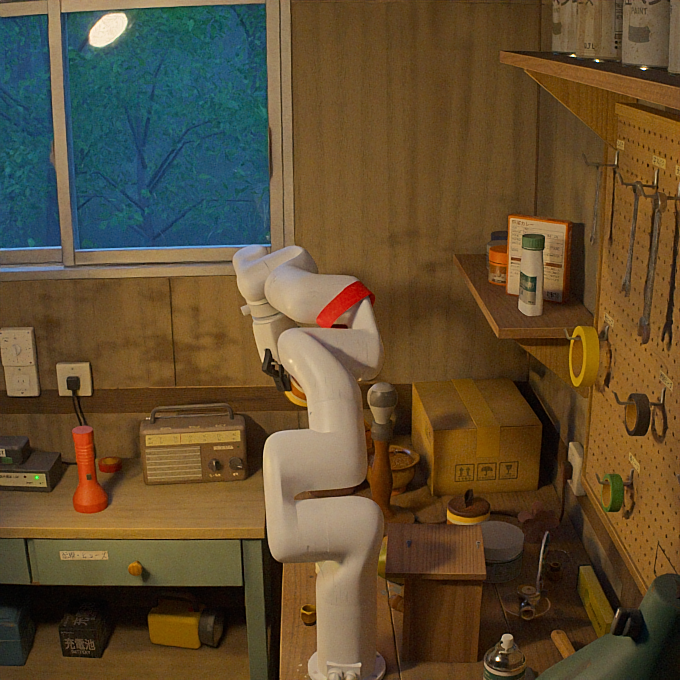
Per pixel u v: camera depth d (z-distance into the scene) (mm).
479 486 2219
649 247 1478
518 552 1868
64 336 2470
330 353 1585
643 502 1521
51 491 2384
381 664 1618
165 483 2415
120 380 2509
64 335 2469
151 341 2479
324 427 1546
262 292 1942
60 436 2554
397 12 2242
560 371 1924
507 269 2039
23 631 2432
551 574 1859
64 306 2446
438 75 2290
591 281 1932
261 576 2272
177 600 2714
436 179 2367
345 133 2329
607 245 1699
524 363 2517
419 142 2339
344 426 1543
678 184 1343
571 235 1956
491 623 1742
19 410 2527
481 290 2091
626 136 1565
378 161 2352
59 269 2419
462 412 2261
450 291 2455
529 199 2386
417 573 1570
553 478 2268
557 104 2143
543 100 2272
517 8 2243
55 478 2406
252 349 2491
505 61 1591
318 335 1637
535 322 1876
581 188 1981
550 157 2231
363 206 2385
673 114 1417
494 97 2308
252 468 2508
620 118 1591
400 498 2214
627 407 1452
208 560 2246
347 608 1530
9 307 2443
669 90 857
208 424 2402
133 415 2539
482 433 2178
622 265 1617
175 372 2512
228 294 2445
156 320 2462
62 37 2276
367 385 2524
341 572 1519
